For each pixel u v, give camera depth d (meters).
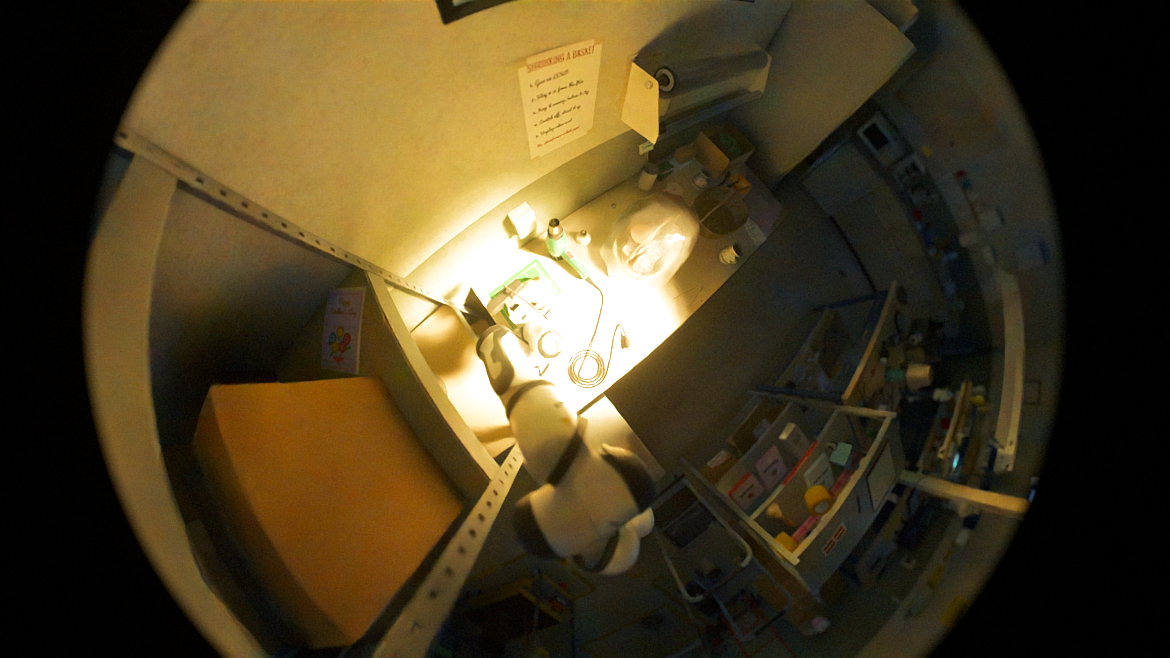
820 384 1.554
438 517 0.280
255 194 0.178
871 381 0.879
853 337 1.825
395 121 0.282
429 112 0.310
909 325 0.938
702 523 1.373
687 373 1.775
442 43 0.220
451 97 0.311
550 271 0.960
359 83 0.193
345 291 0.428
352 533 0.155
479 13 0.206
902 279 1.445
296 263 0.318
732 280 1.903
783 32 0.462
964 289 0.901
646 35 0.379
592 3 0.263
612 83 0.487
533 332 0.592
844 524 0.491
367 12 0.121
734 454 1.532
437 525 0.266
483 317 1.280
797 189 2.110
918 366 0.658
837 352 1.597
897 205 1.189
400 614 1.205
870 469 0.526
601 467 0.302
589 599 1.416
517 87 0.371
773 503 0.798
